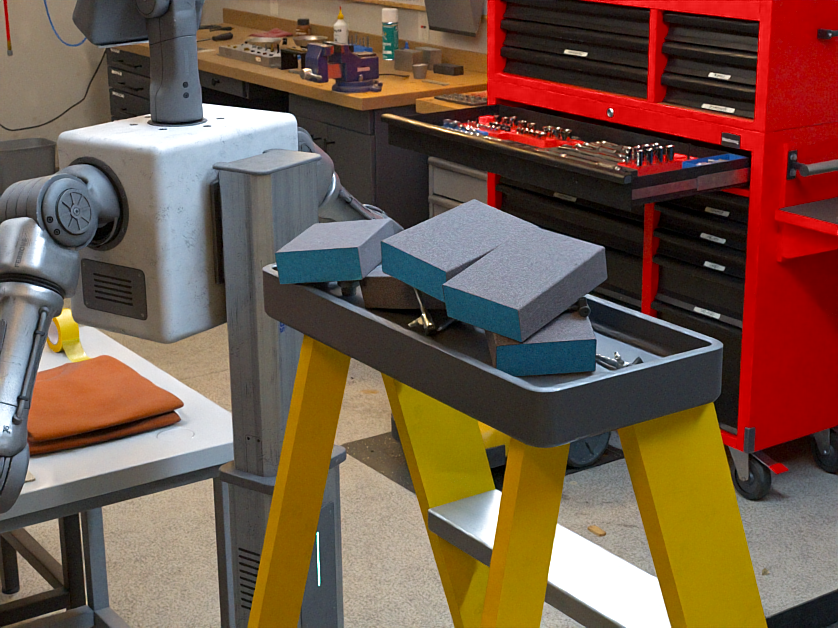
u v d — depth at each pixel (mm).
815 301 4109
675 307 4256
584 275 1079
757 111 3854
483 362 1094
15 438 1858
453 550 1443
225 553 2622
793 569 3816
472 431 1414
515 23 4639
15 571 3736
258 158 2036
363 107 5166
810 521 4081
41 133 7596
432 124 4588
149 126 2072
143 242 1994
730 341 4114
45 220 1907
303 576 1319
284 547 1298
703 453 1092
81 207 1943
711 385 1061
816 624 1879
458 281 1076
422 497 1414
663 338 1110
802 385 4161
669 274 4268
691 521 1099
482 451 1428
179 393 2760
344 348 1173
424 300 1171
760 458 4151
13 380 1872
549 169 3946
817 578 3769
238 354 2057
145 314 2024
